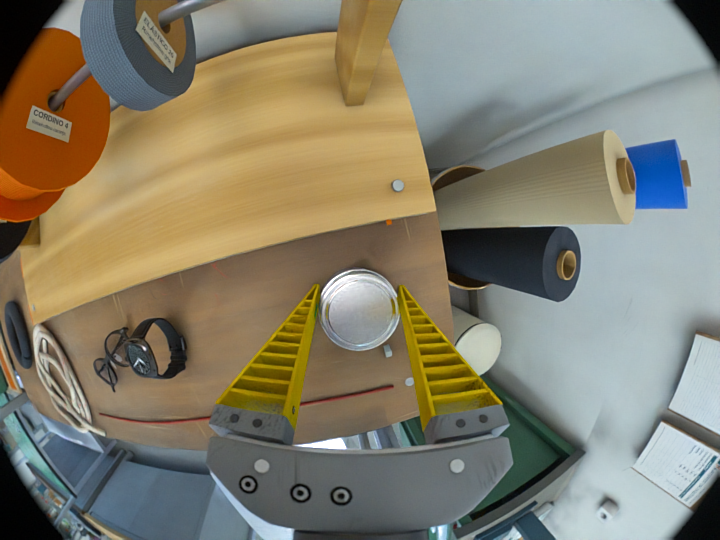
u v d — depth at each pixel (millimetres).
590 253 481
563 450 507
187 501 680
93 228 127
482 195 357
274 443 80
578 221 213
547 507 417
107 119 80
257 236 166
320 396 228
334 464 66
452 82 317
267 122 155
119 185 131
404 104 173
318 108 161
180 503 645
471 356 845
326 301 171
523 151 633
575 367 562
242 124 151
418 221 225
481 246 502
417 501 53
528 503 391
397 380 242
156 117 130
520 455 611
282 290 209
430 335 141
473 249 531
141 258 146
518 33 165
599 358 463
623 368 367
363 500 54
